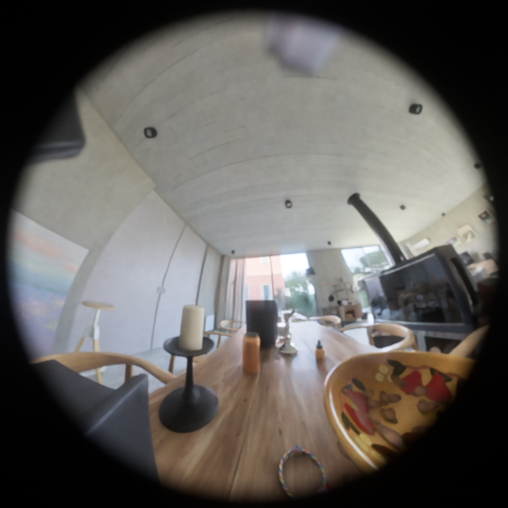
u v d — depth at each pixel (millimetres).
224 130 749
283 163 1137
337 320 909
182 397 95
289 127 706
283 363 295
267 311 527
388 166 684
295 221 2262
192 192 1516
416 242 1897
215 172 1251
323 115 503
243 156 1068
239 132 786
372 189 1148
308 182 1364
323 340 431
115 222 692
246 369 249
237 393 155
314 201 1697
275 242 3136
